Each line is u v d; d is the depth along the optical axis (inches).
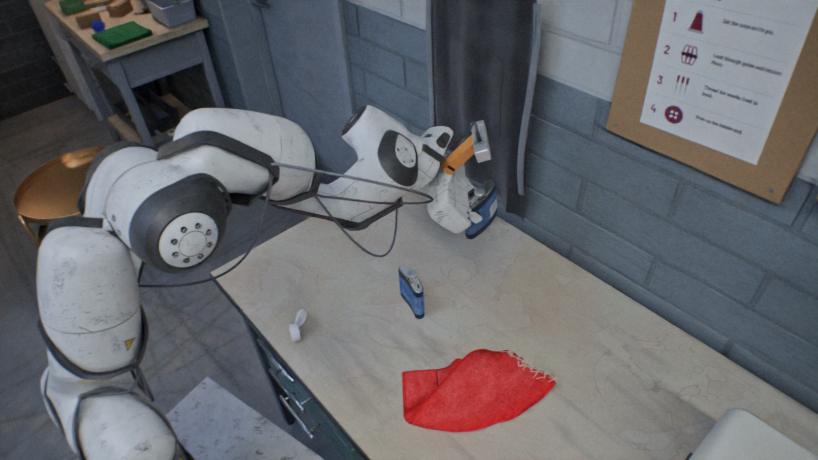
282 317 50.83
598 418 41.59
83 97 140.25
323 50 83.84
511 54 44.37
